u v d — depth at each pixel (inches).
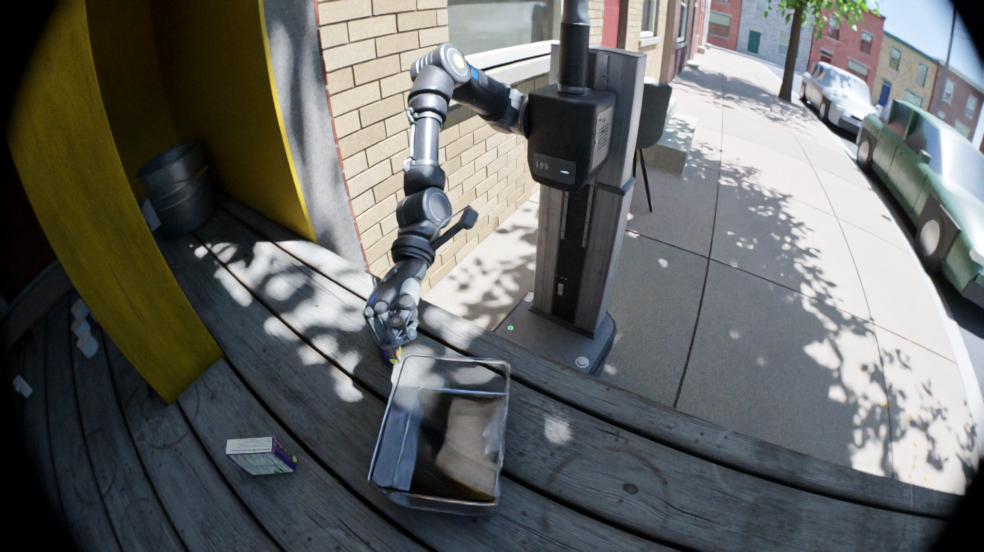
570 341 51.08
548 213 44.61
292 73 25.77
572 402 21.48
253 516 14.90
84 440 13.72
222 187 45.20
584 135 29.28
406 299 17.61
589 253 44.27
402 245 19.85
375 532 14.89
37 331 20.27
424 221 20.44
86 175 10.71
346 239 38.55
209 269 31.07
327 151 32.44
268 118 27.23
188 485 14.51
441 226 20.56
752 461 16.86
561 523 15.59
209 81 30.93
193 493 14.21
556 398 22.07
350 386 22.02
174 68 36.66
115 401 17.47
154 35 37.08
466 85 26.85
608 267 43.73
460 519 15.82
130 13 30.39
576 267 46.61
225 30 24.03
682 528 14.56
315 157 31.46
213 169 44.12
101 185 11.84
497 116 31.65
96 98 9.78
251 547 12.74
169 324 18.27
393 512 15.89
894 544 8.63
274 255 32.78
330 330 25.66
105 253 13.01
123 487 12.42
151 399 18.65
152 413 17.76
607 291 48.15
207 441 17.31
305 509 15.30
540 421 20.43
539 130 31.15
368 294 28.71
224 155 38.28
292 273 30.67
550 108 29.26
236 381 21.36
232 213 39.92
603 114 29.43
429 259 20.23
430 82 22.88
